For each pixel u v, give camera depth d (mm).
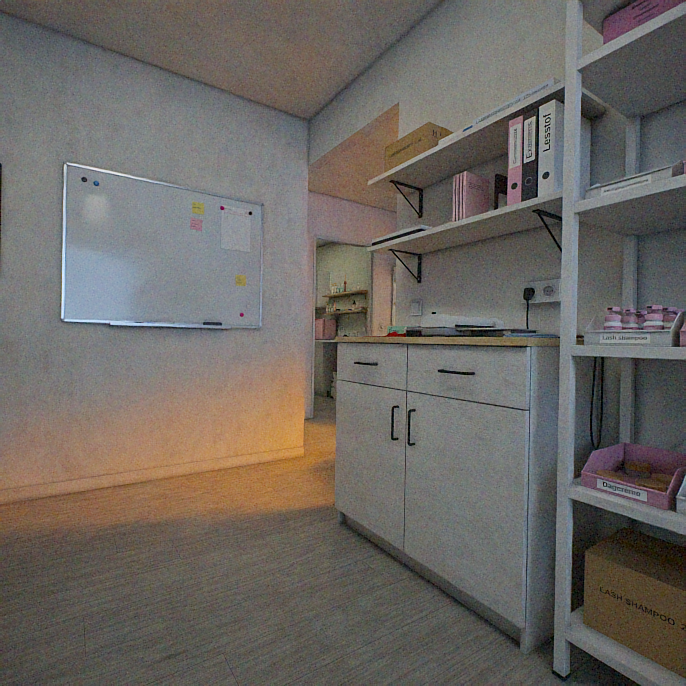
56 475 2313
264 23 2202
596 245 1425
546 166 1318
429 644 1220
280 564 1638
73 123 2337
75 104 2341
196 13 2143
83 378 2379
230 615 1332
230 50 2414
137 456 2541
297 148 3123
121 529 1911
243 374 2910
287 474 2732
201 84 2725
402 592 1470
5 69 2168
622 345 1029
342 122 2779
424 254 2118
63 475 2332
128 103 2489
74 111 2339
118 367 2477
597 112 1401
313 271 4702
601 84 1147
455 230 1668
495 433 1257
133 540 1810
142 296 2530
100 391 2427
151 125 2561
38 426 2265
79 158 2355
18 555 1670
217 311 2787
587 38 1459
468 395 1344
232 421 2870
